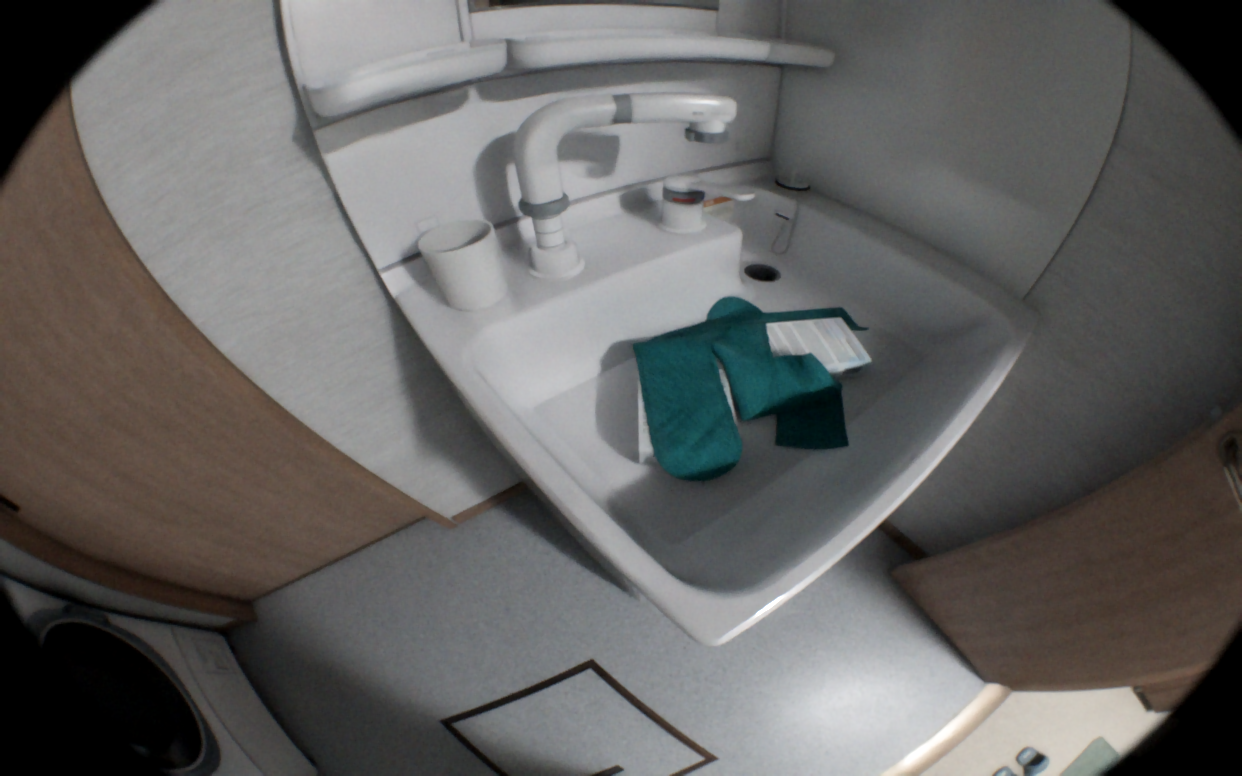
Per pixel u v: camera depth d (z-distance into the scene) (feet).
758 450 1.429
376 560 3.211
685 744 2.138
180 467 1.523
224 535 2.041
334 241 1.258
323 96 0.585
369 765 1.671
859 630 2.738
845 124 1.537
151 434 1.287
